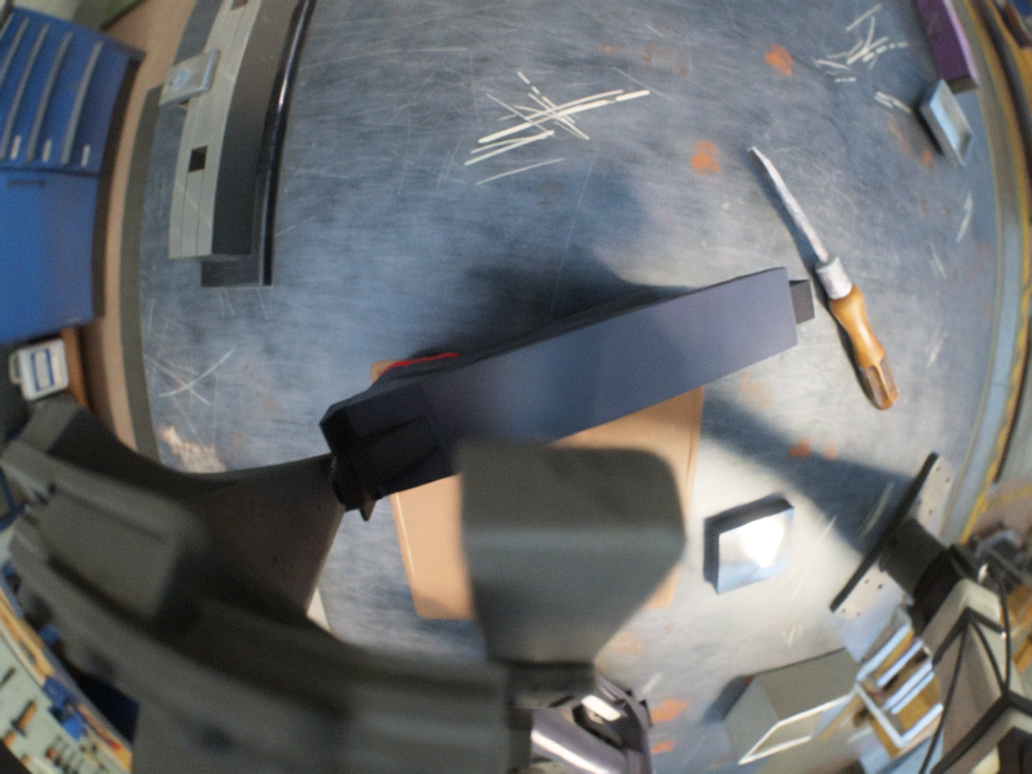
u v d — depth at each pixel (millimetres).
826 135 190
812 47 169
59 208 624
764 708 281
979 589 128
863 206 201
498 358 125
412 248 222
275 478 95
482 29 183
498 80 194
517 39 185
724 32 175
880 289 216
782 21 165
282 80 180
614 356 130
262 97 175
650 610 289
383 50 187
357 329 235
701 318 132
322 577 287
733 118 194
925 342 224
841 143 190
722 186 207
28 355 666
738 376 237
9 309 496
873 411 241
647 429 246
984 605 114
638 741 243
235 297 229
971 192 180
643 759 221
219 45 136
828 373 235
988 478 1132
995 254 192
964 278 205
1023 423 981
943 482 248
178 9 668
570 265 223
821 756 1974
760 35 172
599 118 199
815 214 207
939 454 251
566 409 131
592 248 220
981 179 172
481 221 217
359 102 197
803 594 290
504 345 193
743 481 257
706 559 275
